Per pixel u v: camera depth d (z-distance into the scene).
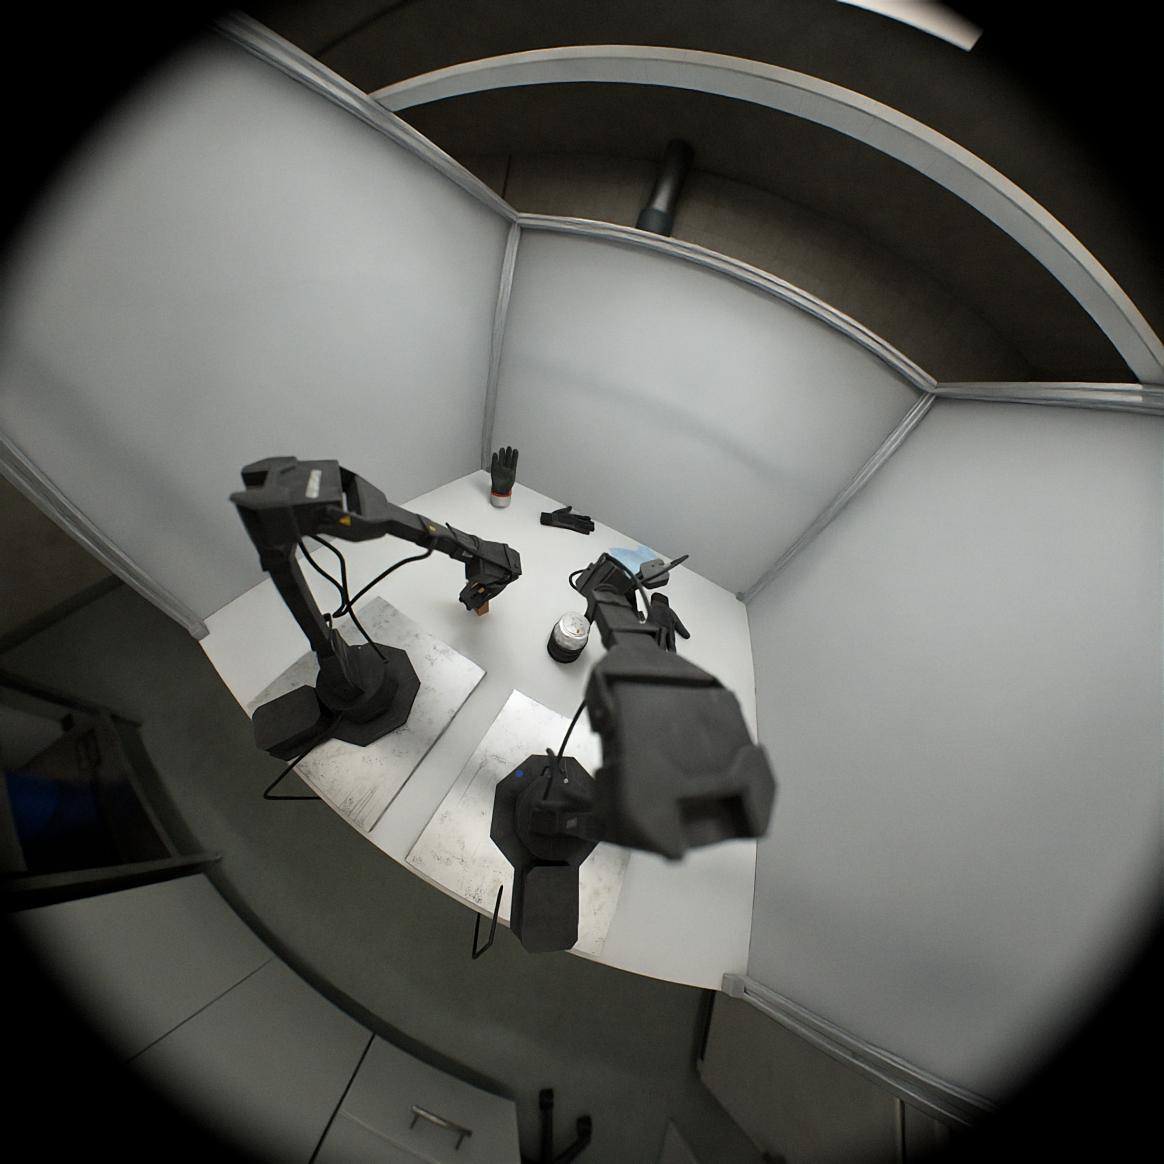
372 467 0.641
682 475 0.862
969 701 0.210
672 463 0.851
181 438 0.222
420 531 0.269
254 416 0.316
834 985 0.143
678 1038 0.401
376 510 0.211
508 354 0.804
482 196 0.377
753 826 0.088
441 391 0.717
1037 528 0.175
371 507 0.207
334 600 0.513
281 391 0.338
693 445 0.787
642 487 0.949
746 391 0.627
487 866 0.292
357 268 0.318
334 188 0.196
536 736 0.463
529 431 0.975
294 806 0.621
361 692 0.339
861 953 0.149
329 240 0.248
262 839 0.503
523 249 0.561
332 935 0.416
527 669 0.573
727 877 0.354
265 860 0.468
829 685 0.477
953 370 0.741
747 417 0.669
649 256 0.494
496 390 0.909
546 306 0.663
